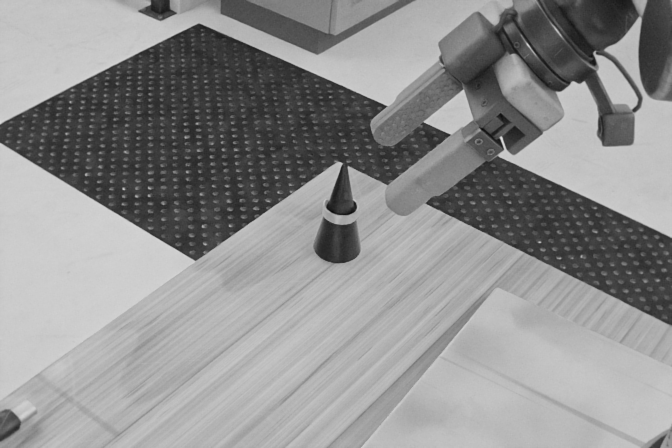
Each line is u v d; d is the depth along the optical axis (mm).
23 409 488
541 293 598
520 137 535
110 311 1927
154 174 2273
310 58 2733
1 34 2739
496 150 538
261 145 2390
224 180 2273
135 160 2309
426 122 2524
